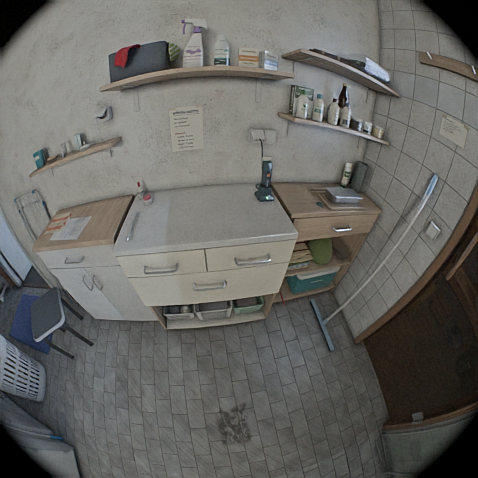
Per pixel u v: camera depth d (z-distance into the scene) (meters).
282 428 0.696
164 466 0.436
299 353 1.091
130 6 0.243
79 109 0.522
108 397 0.733
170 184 0.912
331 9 0.321
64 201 0.798
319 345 1.121
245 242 0.675
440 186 0.448
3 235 0.915
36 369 0.565
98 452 0.356
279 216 0.766
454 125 0.263
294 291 1.334
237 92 0.665
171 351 1.086
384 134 0.722
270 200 0.849
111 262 0.749
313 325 1.246
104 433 0.505
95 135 0.639
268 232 0.690
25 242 0.863
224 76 0.606
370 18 0.290
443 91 0.231
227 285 0.834
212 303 1.278
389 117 0.639
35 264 1.030
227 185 0.954
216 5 0.343
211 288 0.769
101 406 0.661
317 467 0.413
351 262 1.196
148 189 0.902
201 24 0.354
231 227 0.705
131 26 0.332
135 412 0.706
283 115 0.696
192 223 0.718
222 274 0.775
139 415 0.697
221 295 0.883
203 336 1.191
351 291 1.205
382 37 0.358
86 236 0.647
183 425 0.702
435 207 0.498
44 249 0.587
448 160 0.366
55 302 0.788
